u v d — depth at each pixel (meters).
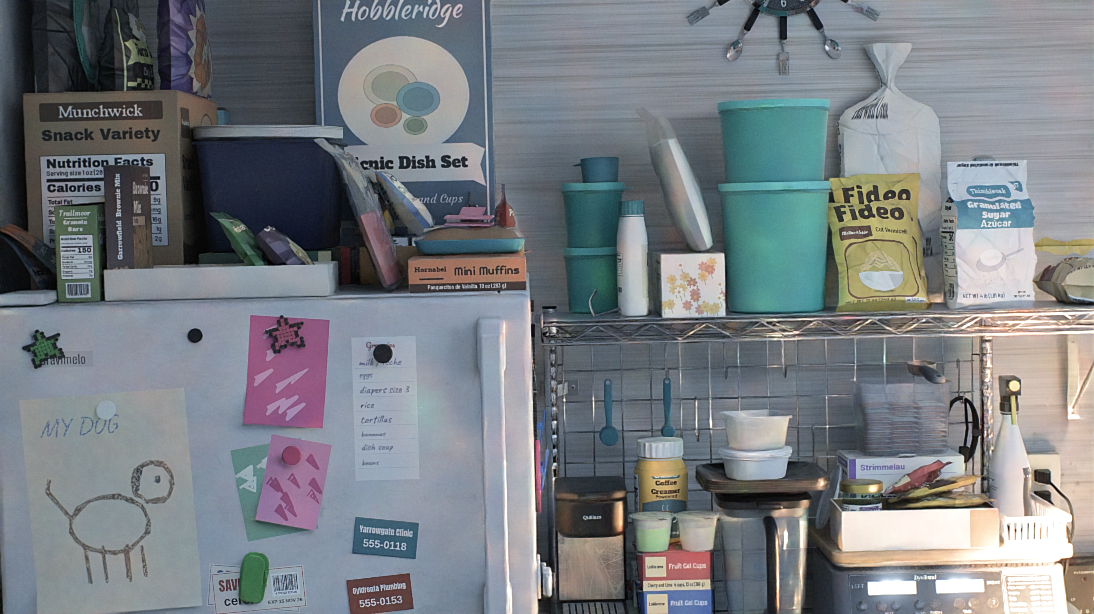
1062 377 3.361
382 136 3.106
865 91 3.326
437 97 3.103
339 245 3.116
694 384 3.354
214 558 2.561
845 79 3.325
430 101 3.104
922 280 3.148
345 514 2.559
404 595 2.565
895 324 3.295
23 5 2.940
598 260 3.172
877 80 3.325
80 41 2.891
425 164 3.110
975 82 3.328
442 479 2.558
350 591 2.564
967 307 3.050
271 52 3.309
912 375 3.358
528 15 3.311
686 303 3.039
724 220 3.117
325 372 2.547
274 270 2.615
